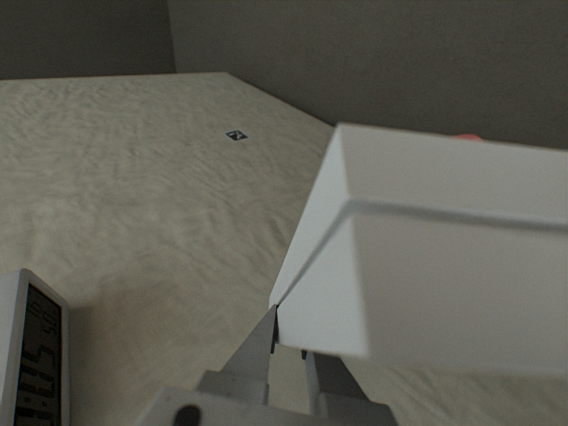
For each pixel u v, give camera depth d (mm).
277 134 665
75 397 200
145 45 1295
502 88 526
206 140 567
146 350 233
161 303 269
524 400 261
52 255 288
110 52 1205
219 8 1014
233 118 693
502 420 243
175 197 402
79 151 448
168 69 1453
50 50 1051
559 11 434
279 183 488
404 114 686
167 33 1337
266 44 922
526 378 280
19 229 306
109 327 242
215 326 261
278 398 224
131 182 410
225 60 1127
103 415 195
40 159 412
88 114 558
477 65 539
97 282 274
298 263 75
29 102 551
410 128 691
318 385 77
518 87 509
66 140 467
